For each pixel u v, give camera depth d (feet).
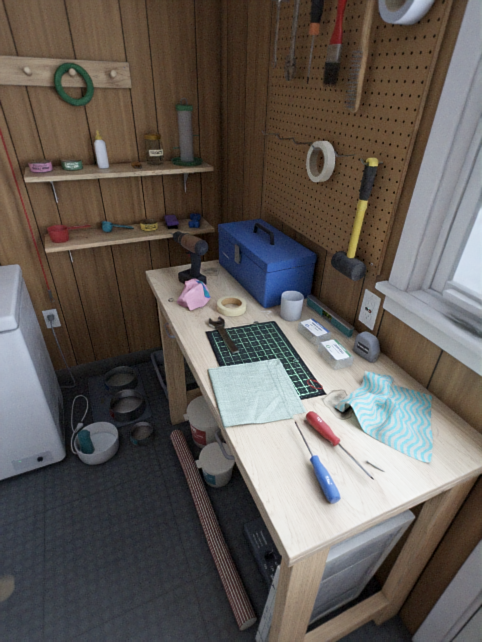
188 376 7.627
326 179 3.706
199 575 4.684
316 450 2.721
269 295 4.280
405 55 2.757
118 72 5.249
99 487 5.623
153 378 7.625
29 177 4.953
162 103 5.692
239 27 5.006
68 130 5.397
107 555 4.854
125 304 7.157
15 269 5.404
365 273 3.597
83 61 5.042
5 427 5.127
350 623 3.831
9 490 5.568
